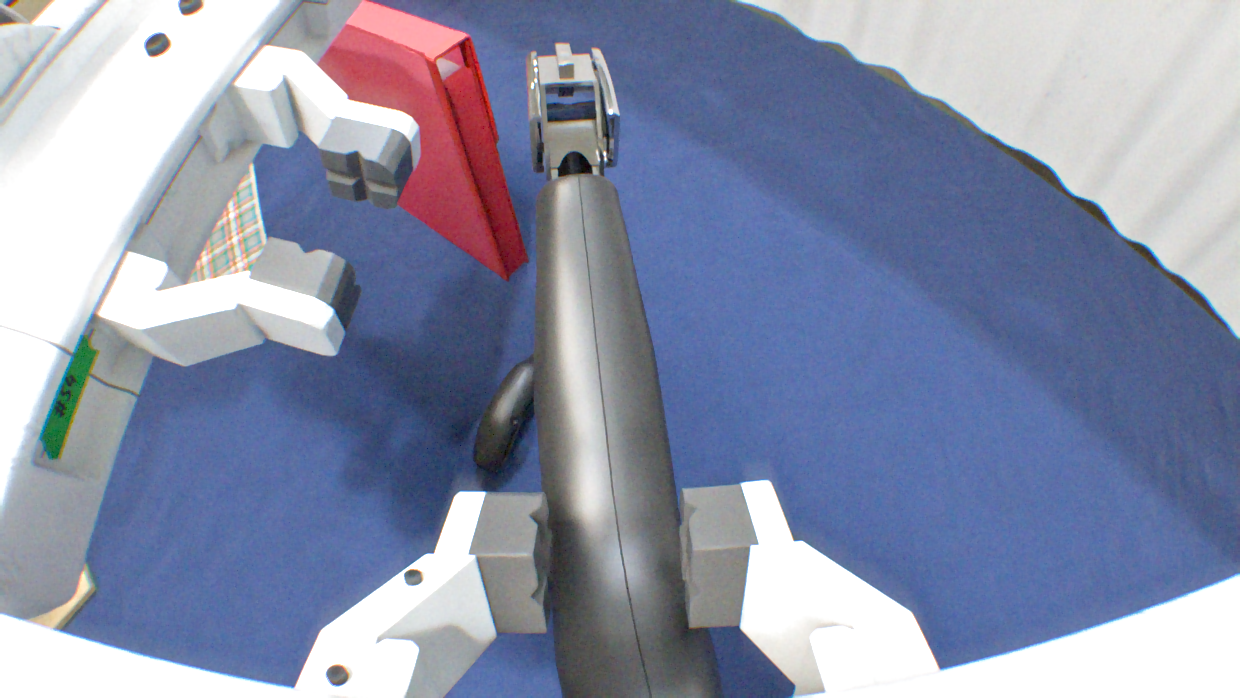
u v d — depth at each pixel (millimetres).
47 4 984
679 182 572
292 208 590
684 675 76
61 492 77
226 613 390
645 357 112
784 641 74
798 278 514
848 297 503
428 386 481
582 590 93
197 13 100
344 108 110
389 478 444
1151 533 377
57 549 76
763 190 564
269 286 93
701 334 492
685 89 642
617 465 104
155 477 447
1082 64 460
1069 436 427
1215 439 408
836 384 465
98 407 94
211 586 400
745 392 466
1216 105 356
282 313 92
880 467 430
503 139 615
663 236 541
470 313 512
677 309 504
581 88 139
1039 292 498
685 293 511
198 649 374
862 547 402
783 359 478
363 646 59
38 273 73
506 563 78
